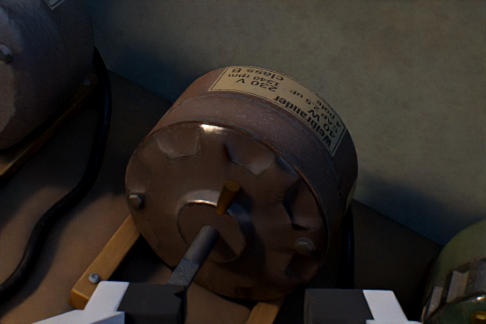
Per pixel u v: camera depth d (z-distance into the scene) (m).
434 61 0.400
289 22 0.420
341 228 0.429
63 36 0.370
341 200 0.348
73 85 0.390
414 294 0.408
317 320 0.127
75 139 0.422
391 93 0.417
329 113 0.356
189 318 0.358
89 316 0.124
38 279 0.351
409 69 0.407
